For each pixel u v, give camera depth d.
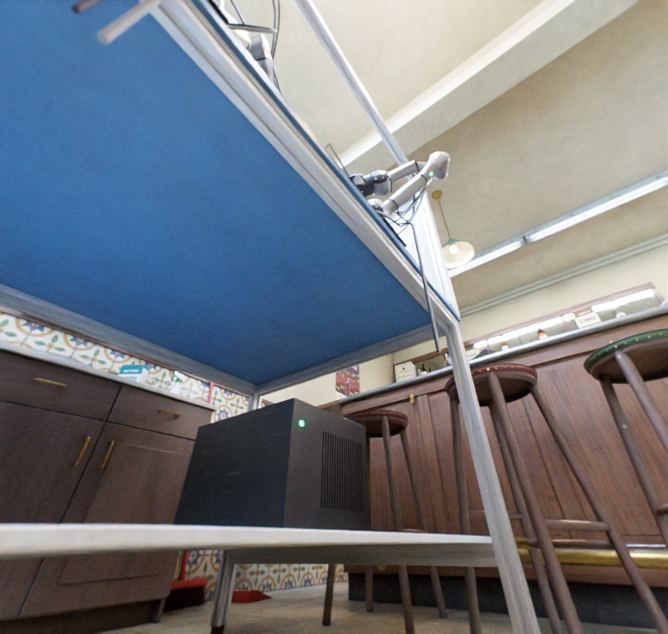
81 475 1.320
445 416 1.873
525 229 3.544
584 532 1.315
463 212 3.351
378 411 1.544
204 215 0.802
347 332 1.248
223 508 0.759
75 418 1.359
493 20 2.136
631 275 3.681
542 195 3.201
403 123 2.410
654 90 2.493
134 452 1.476
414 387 2.069
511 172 2.997
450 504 1.647
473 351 4.357
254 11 2.080
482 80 2.190
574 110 2.583
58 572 1.177
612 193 3.200
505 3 2.074
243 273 0.973
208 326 1.200
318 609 1.509
